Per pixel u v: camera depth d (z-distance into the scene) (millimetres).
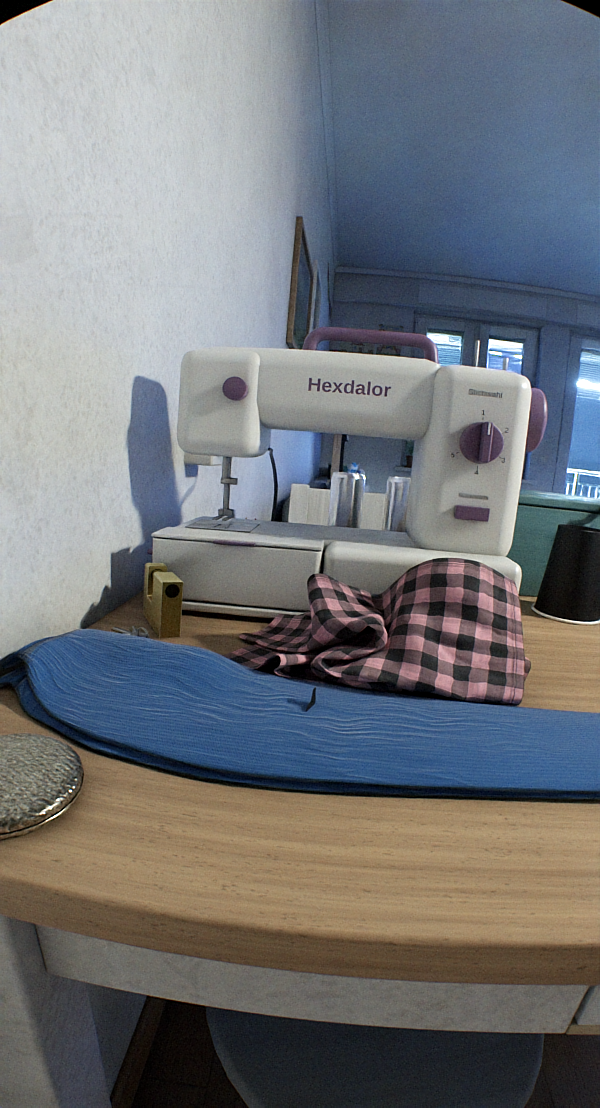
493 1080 319
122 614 501
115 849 200
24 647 332
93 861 191
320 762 265
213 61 569
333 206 2855
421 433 506
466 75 1620
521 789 251
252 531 549
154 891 180
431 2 1309
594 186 2241
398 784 253
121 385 486
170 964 232
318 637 391
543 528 671
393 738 291
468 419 480
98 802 229
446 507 501
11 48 240
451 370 475
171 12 427
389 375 486
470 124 1914
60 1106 257
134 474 549
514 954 165
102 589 498
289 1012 236
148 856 199
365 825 230
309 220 1878
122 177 406
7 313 296
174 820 223
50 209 316
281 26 923
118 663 347
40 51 265
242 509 1192
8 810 196
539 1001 222
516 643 377
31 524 363
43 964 244
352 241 3402
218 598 505
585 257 3116
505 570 478
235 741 277
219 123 638
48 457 375
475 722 314
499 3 1274
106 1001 528
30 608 371
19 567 352
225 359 490
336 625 383
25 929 227
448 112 1853
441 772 262
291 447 2104
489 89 1679
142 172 442
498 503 496
